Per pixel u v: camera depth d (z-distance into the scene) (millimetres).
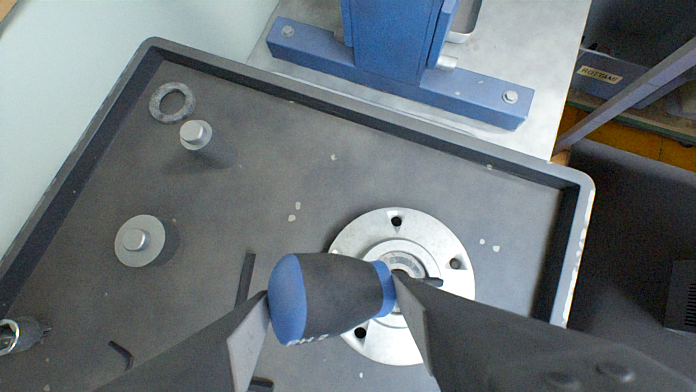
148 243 264
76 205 303
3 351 239
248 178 299
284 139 307
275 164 301
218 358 77
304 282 108
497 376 51
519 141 444
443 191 284
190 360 71
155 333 267
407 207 282
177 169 306
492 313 75
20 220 282
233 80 327
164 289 276
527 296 257
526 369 51
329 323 109
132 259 263
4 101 243
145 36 333
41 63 256
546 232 269
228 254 281
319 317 107
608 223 956
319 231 281
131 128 321
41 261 290
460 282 245
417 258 240
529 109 413
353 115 299
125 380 65
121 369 261
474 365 57
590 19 1108
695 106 993
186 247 285
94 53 292
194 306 271
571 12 494
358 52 411
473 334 65
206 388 69
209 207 294
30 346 254
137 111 326
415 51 370
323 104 301
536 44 483
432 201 282
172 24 359
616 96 819
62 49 267
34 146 272
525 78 469
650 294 898
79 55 281
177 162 308
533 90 419
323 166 297
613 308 894
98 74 302
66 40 267
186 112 314
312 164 299
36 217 280
